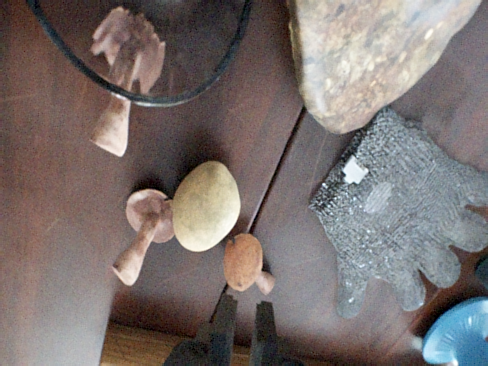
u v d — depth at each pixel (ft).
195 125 0.685
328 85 0.571
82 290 0.852
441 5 0.538
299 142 0.762
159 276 0.886
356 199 0.848
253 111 0.697
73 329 0.919
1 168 0.643
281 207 0.853
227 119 0.693
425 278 1.174
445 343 1.305
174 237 0.827
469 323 1.259
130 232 0.790
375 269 1.024
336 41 0.503
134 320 0.955
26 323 0.869
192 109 0.666
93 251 0.795
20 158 0.641
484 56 0.750
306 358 1.272
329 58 0.524
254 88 0.671
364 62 0.563
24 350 0.920
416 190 0.887
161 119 0.662
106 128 0.492
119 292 0.884
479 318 1.264
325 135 0.767
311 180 0.828
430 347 1.333
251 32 0.614
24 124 0.611
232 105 0.680
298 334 1.183
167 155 0.706
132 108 0.638
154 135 0.677
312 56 0.513
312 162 0.800
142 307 0.934
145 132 0.669
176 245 0.842
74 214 0.731
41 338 0.910
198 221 0.637
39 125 0.617
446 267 1.113
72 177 0.685
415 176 0.852
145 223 0.707
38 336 0.904
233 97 0.671
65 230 0.748
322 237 0.946
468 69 0.759
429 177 0.867
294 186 0.826
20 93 0.582
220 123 0.695
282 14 0.609
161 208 0.741
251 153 0.749
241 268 0.817
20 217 0.707
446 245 1.067
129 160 0.693
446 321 1.258
